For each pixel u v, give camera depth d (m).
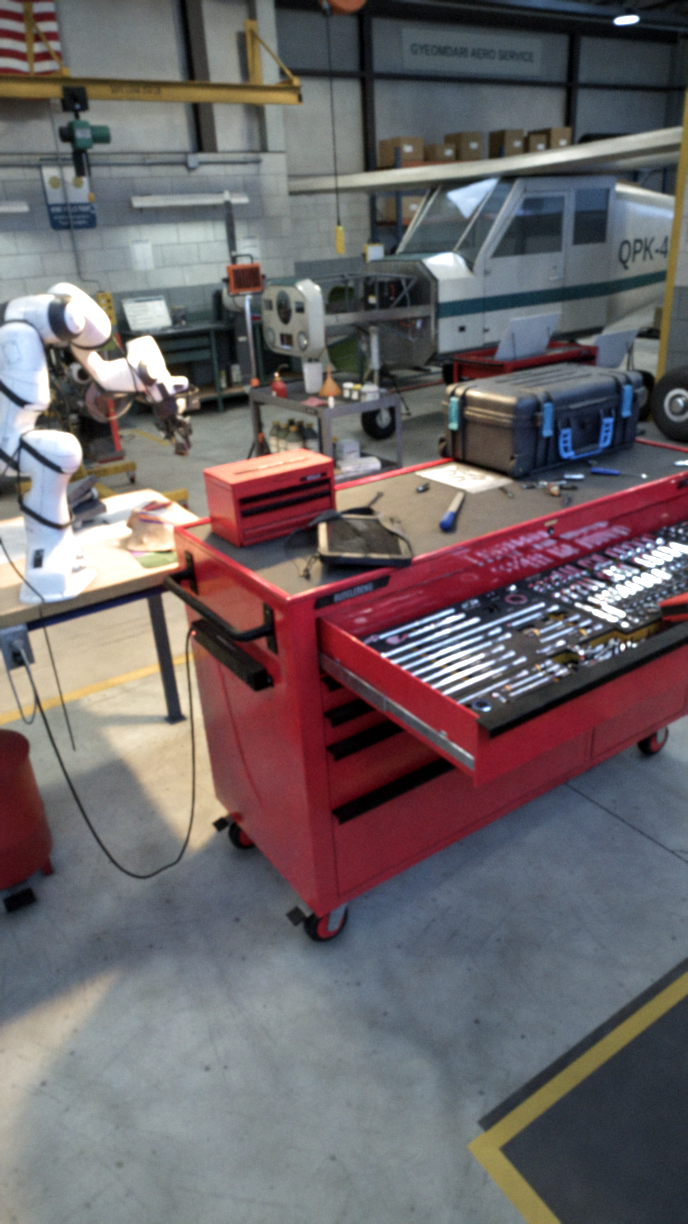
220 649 1.911
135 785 2.780
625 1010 1.893
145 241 8.137
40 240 7.611
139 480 6.295
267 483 1.885
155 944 2.149
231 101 7.421
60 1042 1.901
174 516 2.539
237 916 2.221
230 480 1.852
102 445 5.184
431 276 6.232
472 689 1.553
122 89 6.926
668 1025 1.843
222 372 8.481
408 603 1.822
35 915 2.266
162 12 7.676
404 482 2.314
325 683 1.714
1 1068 1.849
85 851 2.493
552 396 2.231
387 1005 1.942
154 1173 1.623
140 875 2.385
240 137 8.463
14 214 7.422
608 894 2.218
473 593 1.932
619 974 1.984
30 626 2.038
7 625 1.954
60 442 1.913
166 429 2.509
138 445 7.367
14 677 3.526
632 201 7.124
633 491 2.117
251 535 1.913
